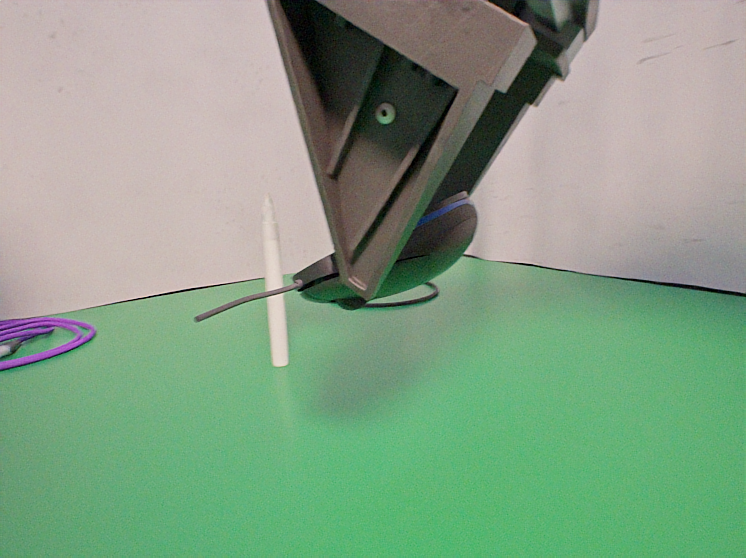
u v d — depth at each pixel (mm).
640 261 615
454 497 225
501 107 215
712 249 561
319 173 150
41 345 459
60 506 232
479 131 220
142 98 600
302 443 274
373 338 440
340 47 148
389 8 119
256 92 675
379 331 458
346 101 151
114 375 381
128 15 580
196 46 625
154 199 623
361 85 142
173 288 654
